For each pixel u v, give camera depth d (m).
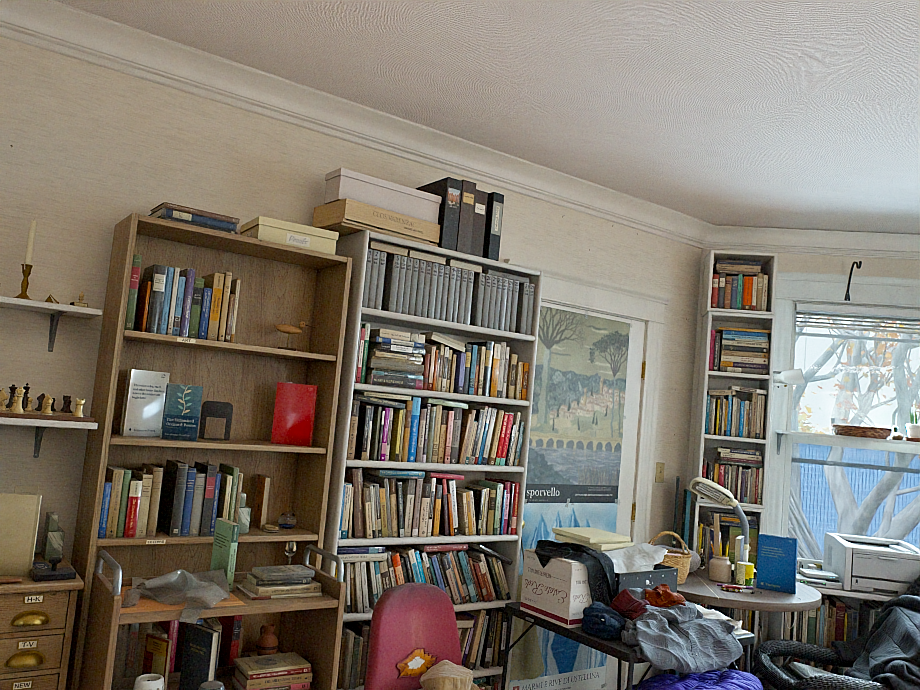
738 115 2.937
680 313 4.505
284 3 2.401
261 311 3.001
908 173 3.392
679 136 3.202
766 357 4.257
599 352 4.111
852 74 2.530
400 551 3.121
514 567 3.371
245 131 3.010
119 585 2.106
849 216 4.113
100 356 2.623
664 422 4.407
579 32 2.416
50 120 2.617
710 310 4.310
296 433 2.877
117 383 2.695
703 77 2.647
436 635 2.803
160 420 2.702
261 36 2.639
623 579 3.113
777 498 4.402
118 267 2.554
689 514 4.225
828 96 2.707
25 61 2.576
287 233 2.813
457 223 3.226
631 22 2.328
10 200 2.544
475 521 3.291
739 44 2.401
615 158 3.538
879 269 4.447
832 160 3.318
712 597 3.307
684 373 4.516
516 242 3.795
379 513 3.004
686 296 4.539
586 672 4.016
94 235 2.690
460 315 3.231
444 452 3.178
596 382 4.091
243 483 2.948
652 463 4.313
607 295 4.128
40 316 2.589
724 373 4.263
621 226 4.229
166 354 2.792
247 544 2.953
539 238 3.882
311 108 3.130
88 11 2.571
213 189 2.934
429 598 2.813
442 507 3.186
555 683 3.889
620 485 4.191
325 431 2.897
